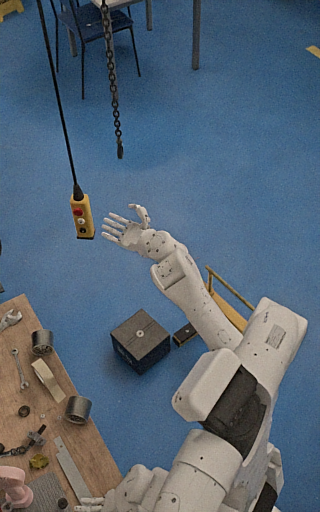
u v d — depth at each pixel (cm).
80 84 418.8
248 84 408.7
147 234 142.9
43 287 301.2
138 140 374.7
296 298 289.0
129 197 341.2
